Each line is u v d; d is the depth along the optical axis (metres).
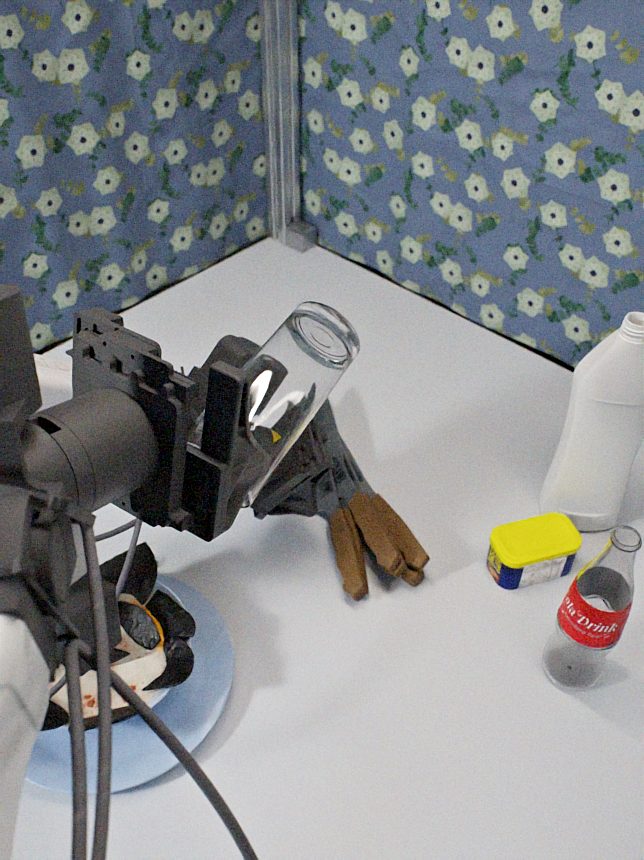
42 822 0.715
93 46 1.029
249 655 0.835
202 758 0.757
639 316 0.792
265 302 1.290
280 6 1.159
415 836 0.709
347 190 1.307
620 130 0.959
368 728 0.780
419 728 0.780
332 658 0.834
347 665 0.828
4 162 1.019
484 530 0.957
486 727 0.781
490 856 0.697
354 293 1.310
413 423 1.090
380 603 0.883
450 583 0.902
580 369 0.833
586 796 0.735
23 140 1.019
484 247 1.173
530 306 1.176
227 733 0.775
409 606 0.880
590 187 1.021
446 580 0.905
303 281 1.334
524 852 0.700
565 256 1.096
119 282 1.244
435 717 0.788
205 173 1.264
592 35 0.923
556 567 0.892
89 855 0.695
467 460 1.040
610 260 1.052
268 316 1.263
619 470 0.885
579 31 0.930
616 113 0.951
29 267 1.118
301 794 0.734
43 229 1.101
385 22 1.107
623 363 0.795
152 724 0.340
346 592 0.892
